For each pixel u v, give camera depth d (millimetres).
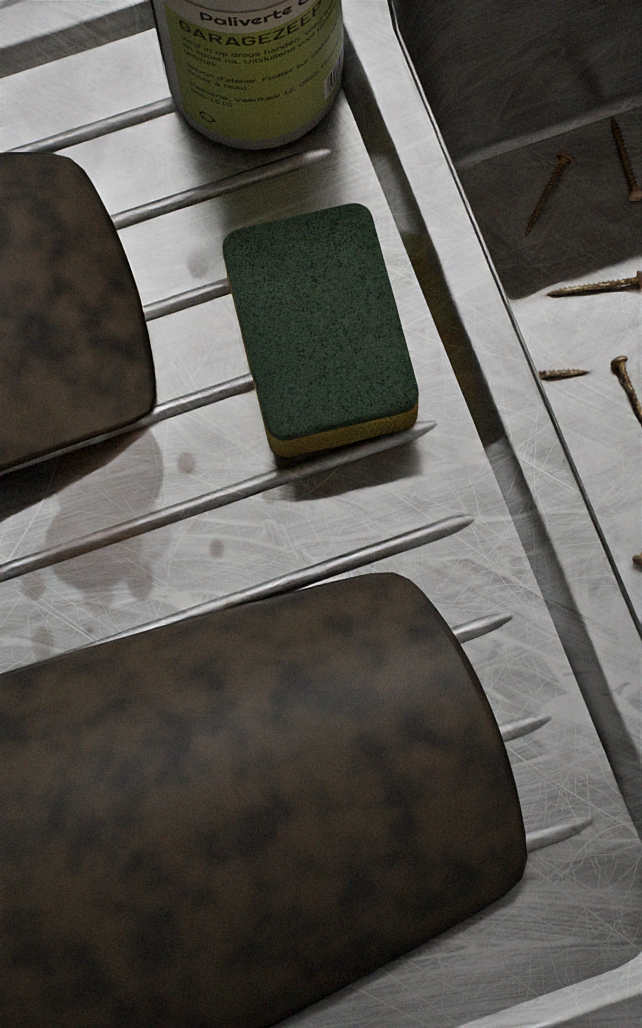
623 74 1216
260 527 937
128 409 942
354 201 977
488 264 961
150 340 961
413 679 880
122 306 956
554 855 897
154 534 937
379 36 991
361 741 868
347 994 883
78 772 865
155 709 877
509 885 886
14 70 997
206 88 928
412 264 968
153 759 864
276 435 914
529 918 890
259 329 925
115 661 904
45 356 935
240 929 855
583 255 1221
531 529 930
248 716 871
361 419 915
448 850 872
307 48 906
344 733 868
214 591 930
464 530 935
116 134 988
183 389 955
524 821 901
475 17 1105
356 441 947
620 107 1243
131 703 881
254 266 933
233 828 855
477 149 1235
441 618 898
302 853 857
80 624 927
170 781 860
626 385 1194
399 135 978
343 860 860
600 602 918
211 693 878
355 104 988
